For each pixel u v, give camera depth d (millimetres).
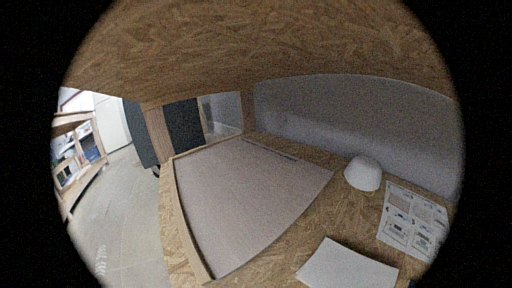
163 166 421
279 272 113
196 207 223
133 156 1036
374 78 218
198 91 446
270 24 75
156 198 455
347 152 388
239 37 99
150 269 150
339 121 379
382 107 233
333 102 371
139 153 465
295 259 128
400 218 110
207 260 123
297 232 172
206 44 100
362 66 156
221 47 119
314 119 463
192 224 183
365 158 238
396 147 224
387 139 247
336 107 369
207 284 87
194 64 158
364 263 73
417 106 127
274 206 220
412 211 101
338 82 324
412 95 131
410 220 90
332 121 402
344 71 238
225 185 289
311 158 391
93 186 416
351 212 179
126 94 145
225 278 105
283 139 571
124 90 120
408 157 189
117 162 913
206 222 190
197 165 390
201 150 508
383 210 150
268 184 282
